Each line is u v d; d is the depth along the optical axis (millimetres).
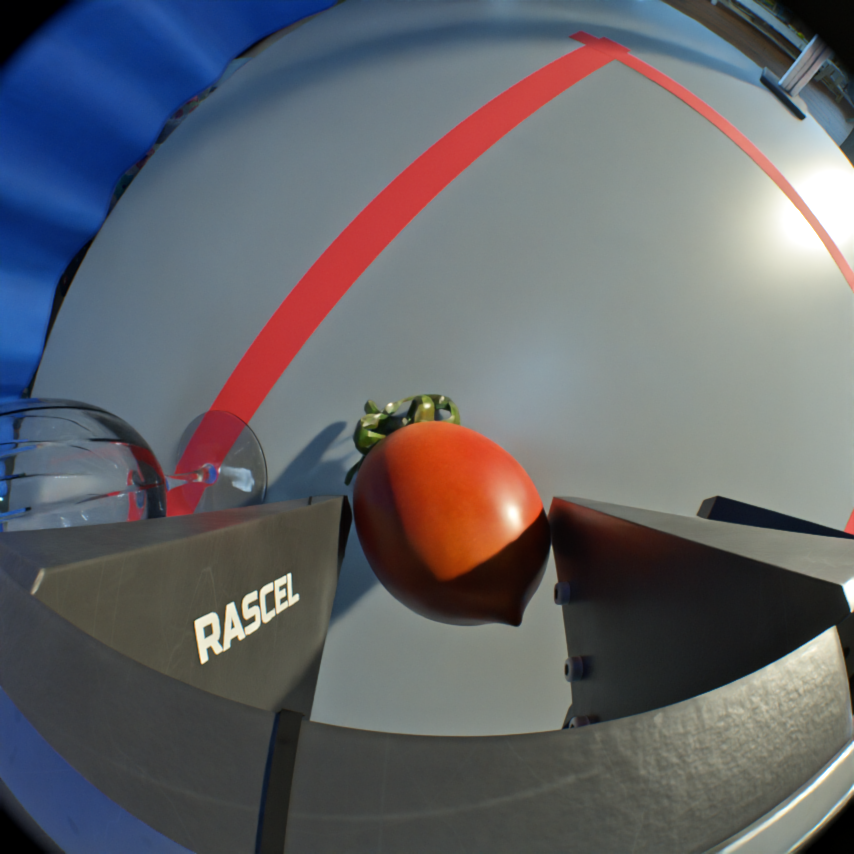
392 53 144
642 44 118
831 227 107
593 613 66
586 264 141
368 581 159
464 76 141
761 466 133
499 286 146
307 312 157
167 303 168
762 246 124
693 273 134
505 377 148
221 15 103
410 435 108
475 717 157
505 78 138
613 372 142
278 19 139
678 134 126
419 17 139
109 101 100
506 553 87
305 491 161
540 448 148
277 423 161
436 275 149
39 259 150
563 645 150
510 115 140
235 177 160
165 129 250
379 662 161
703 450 138
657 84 123
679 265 135
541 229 143
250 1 103
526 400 147
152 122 154
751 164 118
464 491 92
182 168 165
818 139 90
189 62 123
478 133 143
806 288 120
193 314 165
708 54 105
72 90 59
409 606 98
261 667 51
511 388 148
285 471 162
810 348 123
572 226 141
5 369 157
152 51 88
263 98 156
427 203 148
